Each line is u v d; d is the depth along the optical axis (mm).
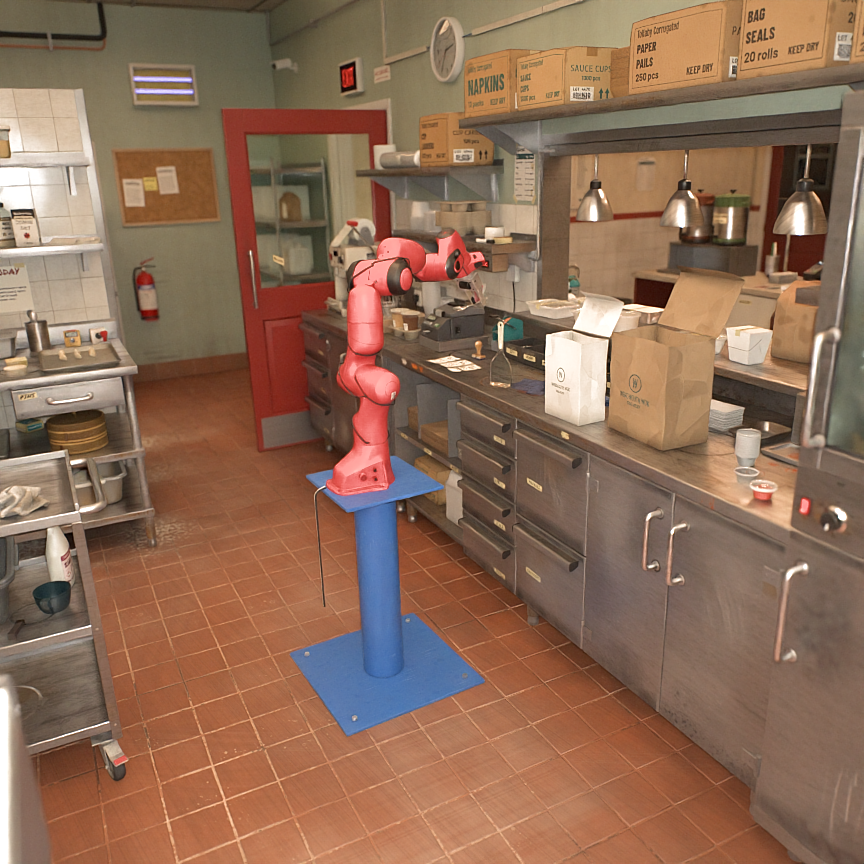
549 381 2589
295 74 6192
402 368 3763
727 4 2198
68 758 2423
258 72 6633
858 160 1431
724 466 2139
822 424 1593
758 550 1860
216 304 6995
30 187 3795
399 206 4910
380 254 2455
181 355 6976
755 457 2113
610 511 2348
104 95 6166
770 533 1818
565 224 3648
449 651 2881
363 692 2668
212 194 6715
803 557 1691
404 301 4997
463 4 3872
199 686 2746
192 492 4437
